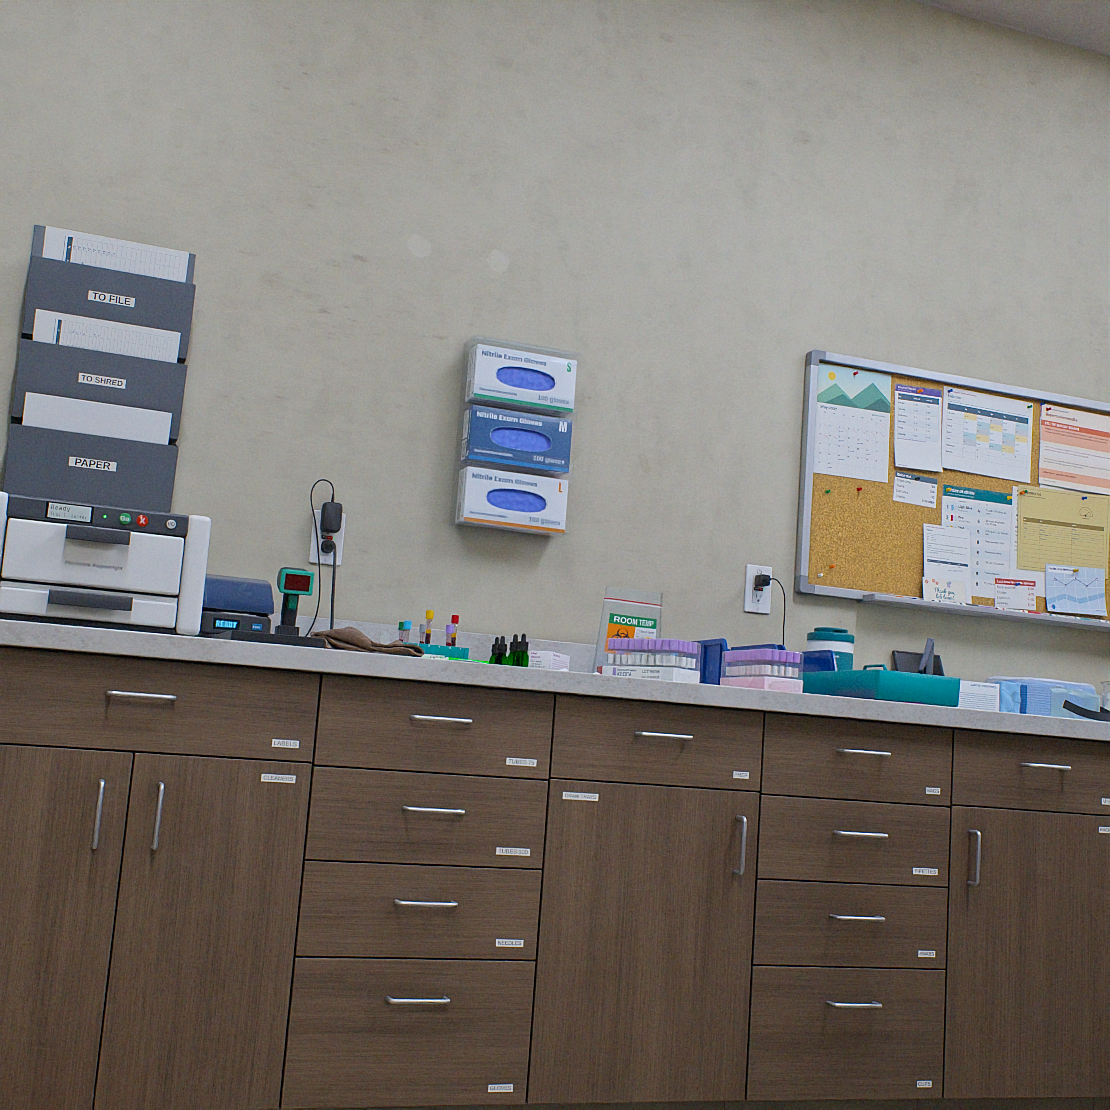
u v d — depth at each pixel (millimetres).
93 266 2943
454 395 3281
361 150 3262
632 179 3499
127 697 2386
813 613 3555
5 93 3001
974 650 3711
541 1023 2580
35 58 3030
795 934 2776
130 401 2964
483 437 3216
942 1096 2859
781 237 3632
